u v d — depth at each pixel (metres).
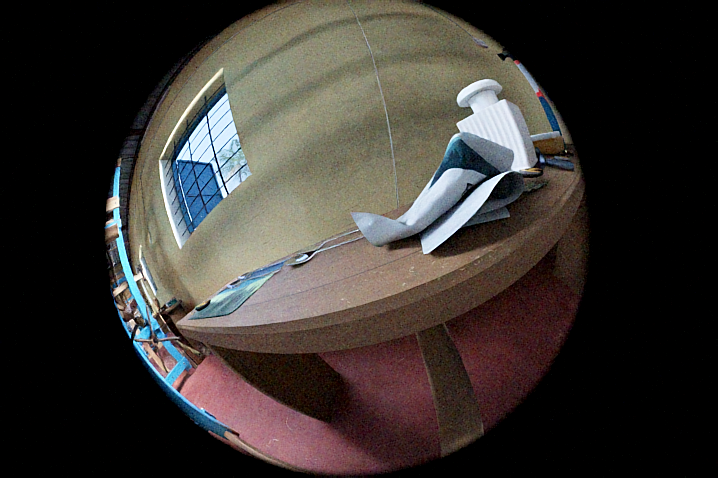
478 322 0.394
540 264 0.350
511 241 0.054
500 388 0.130
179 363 0.407
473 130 0.167
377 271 0.099
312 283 0.127
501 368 0.188
